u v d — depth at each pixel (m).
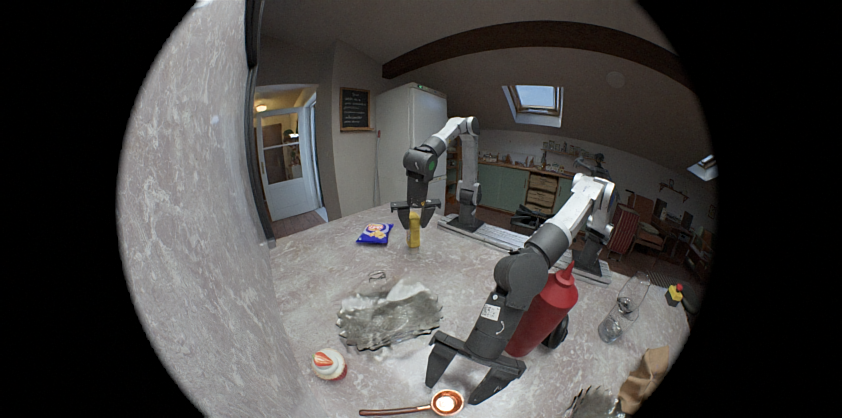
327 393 0.145
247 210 0.357
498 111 2.244
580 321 0.234
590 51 0.487
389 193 2.067
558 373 0.141
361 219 0.869
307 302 0.352
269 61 1.004
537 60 0.970
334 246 0.623
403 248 0.627
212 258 0.101
